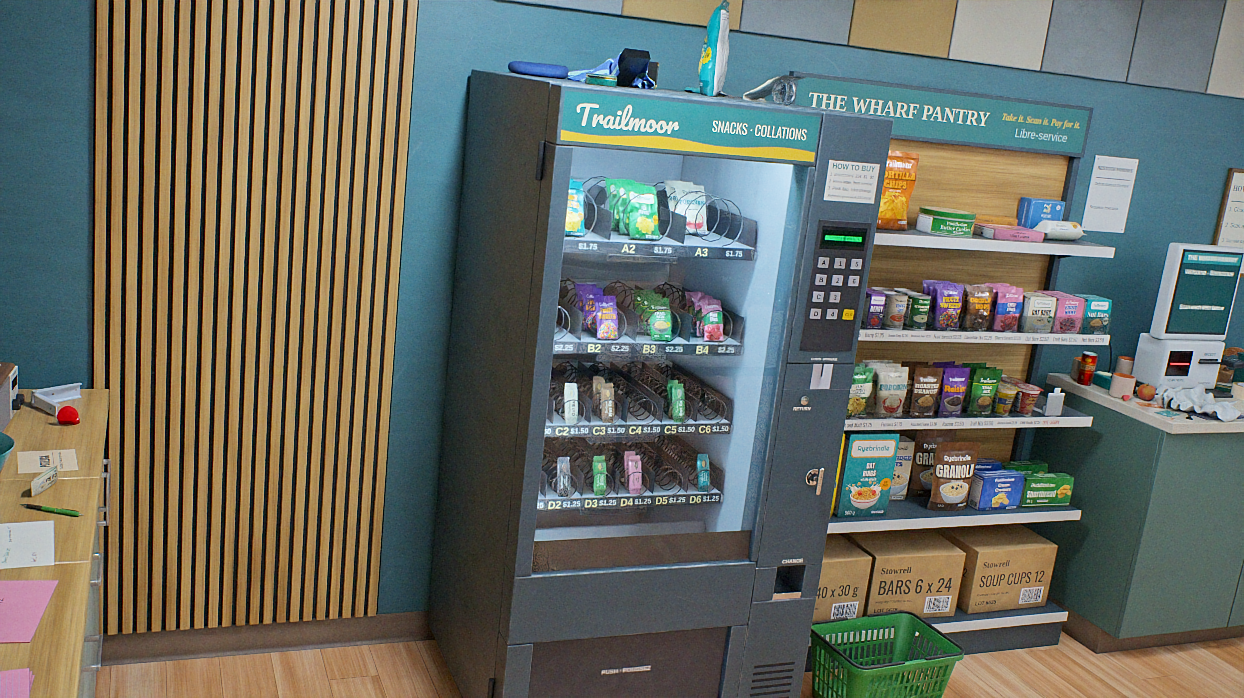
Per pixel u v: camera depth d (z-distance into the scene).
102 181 3.078
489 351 3.123
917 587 3.986
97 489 2.487
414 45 3.282
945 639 3.685
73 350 3.178
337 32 3.197
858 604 3.917
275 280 3.319
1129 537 4.082
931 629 3.744
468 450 3.309
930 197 4.030
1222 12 4.317
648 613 3.061
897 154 3.769
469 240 3.334
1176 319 4.304
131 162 3.092
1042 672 4.031
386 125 3.310
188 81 3.092
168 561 3.401
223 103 3.149
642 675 3.122
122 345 3.213
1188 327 4.336
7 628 1.888
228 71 3.121
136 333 3.218
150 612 3.432
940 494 3.971
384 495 3.606
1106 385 4.297
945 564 3.999
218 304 3.267
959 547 4.141
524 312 2.841
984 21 3.941
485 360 3.158
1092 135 4.262
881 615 3.801
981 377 3.908
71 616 1.952
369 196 3.343
